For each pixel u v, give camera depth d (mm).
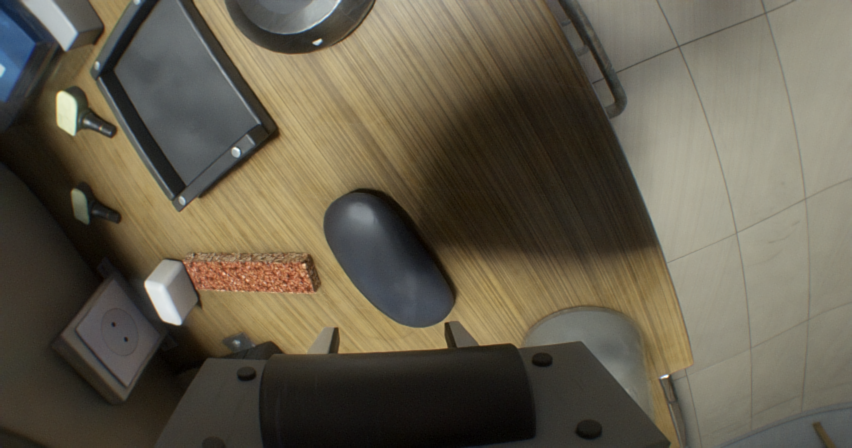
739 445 1842
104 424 358
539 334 322
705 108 1017
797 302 1276
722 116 1014
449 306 299
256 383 115
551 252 280
